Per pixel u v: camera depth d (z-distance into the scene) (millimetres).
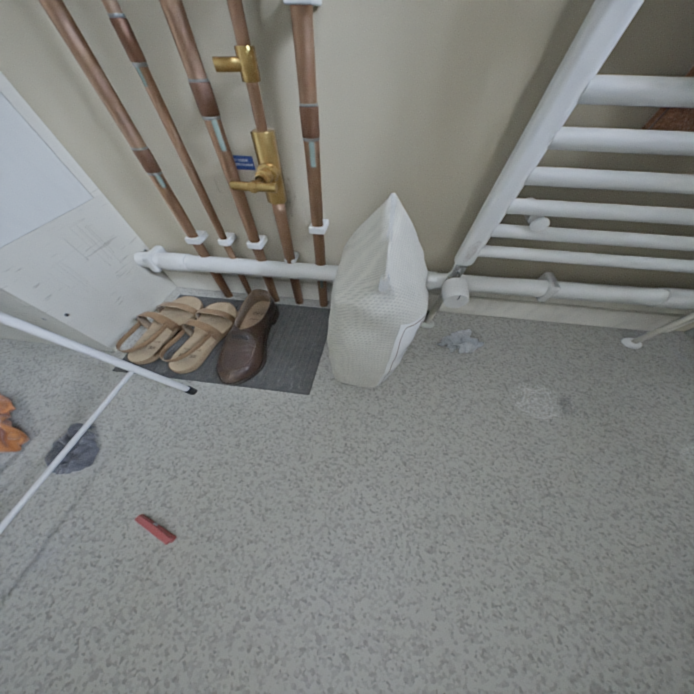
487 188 400
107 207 512
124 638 317
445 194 416
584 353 594
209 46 301
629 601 339
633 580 352
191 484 422
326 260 580
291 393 526
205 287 714
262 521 391
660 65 270
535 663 306
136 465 440
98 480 425
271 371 554
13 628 322
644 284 525
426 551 370
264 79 320
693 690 294
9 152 369
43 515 395
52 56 327
